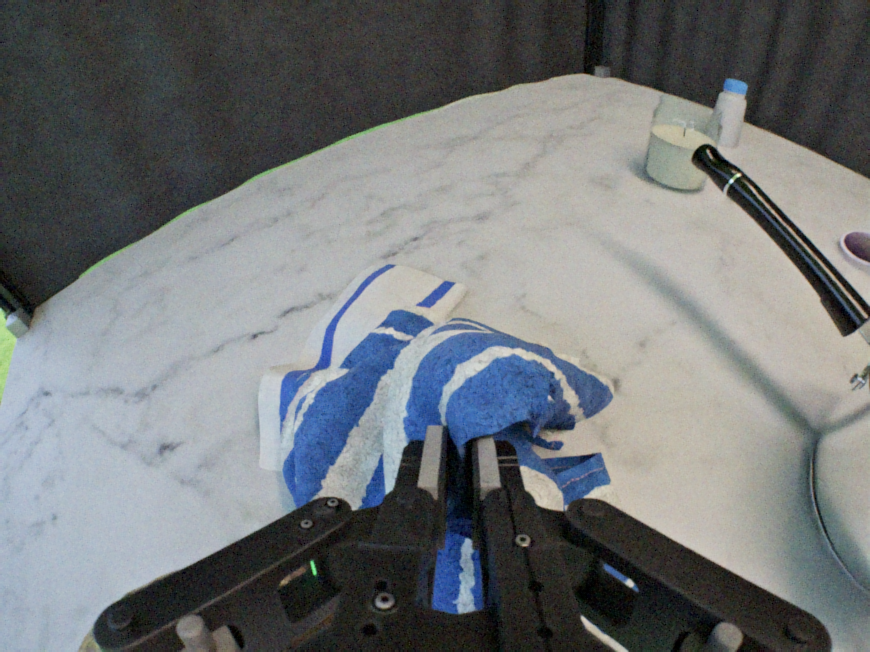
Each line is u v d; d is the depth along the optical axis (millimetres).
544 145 535
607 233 380
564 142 540
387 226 424
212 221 497
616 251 360
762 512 187
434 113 674
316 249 411
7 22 243
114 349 348
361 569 60
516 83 774
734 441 222
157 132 443
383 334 233
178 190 512
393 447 143
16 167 336
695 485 209
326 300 355
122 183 442
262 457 251
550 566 60
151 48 366
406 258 382
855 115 426
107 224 463
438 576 123
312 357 306
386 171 520
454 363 126
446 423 132
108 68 350
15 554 202
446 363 129
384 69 591
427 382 133
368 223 433
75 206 420
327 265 390
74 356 350
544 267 354
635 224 388
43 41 278
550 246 373
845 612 135
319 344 308
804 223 374
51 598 182
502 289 340
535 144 539
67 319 401
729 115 486
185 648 50
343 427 196
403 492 88
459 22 607
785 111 538
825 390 231
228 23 410
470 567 118
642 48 702
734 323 287
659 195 425
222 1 386
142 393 304
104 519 226
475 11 609
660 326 294
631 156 499
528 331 306
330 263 391
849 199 410
